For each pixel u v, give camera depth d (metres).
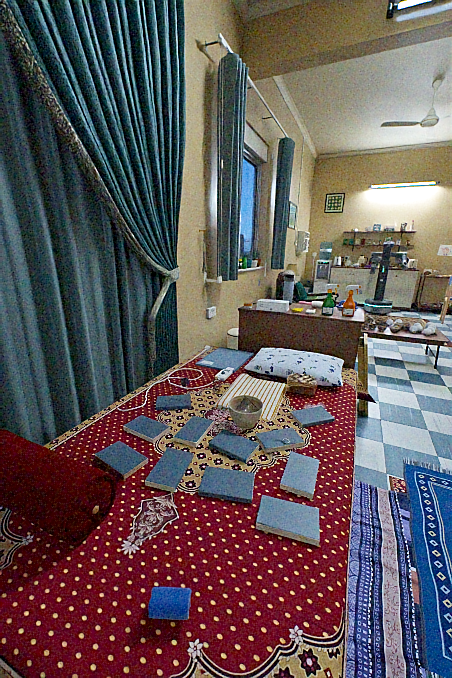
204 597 0.680
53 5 1.004
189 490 0.977
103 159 1.254
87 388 1.482
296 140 4.762
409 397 2.491
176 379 1.798
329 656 0.585
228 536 0.825
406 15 2.135
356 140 5.464
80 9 1.009
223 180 2.362
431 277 5.739
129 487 0.985
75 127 1.146
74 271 1.282
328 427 1.337
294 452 1.133
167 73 1.438
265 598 0.679
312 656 0.583
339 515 0.896
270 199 3.959
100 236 1.422
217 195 2.453
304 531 0.820
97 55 1.122
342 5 2.267
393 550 1.213
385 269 5.500
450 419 2.174
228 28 2.357
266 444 1.181
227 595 0.684
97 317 1.464
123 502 0.927
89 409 1.526
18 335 1.123
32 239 1.147
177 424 1.342
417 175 5.779
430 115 3.596
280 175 3.844
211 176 2.440
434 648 0.911
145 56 1.301
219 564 0.751
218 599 0.677
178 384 1.734
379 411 2.266
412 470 1.655
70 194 1.254
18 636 0.607
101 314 1.486
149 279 1.763
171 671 0.560
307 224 6.673
